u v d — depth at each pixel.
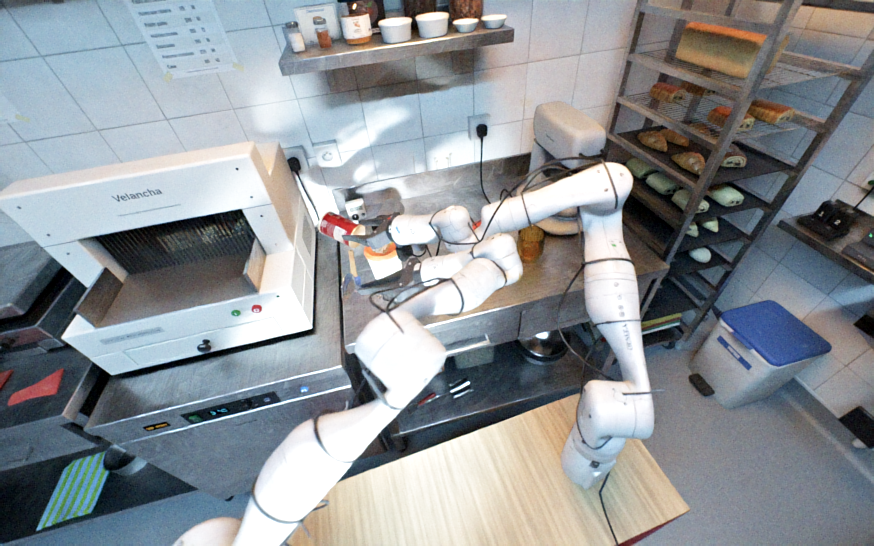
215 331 0.969
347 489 0.812
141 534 1.436
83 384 0.940
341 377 1.015
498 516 0.751
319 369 0.962
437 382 1.608
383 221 0.958
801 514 1.313
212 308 0.912
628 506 0.746
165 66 1.018
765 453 1.468
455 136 1.364
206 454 1.110
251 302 0.929
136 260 0.995
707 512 1.340
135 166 0.838
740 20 0.851
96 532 1.454
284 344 1.034
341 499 0.798
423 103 1.255
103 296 0.907
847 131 1.226
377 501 0.790
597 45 1.264
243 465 1.215
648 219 1.447
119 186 0.817
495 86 1.275
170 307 0.903
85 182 0.798
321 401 1.065
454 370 1.645
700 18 0.943
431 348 0.450
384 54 0.901
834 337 1.397
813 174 1.348
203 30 0.986
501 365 1.645
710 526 1.309
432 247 1.228
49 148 1.083
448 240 0.759
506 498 0.774
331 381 1.016
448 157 1.415
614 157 1.609
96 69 0.987
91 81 1.002
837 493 1.350
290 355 1.004
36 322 0.959
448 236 0.752
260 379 0.954
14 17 0.885
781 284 1.548
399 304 0.473
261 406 1.011
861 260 1.108
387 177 1.410
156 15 0.943
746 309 1.504
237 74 1.071
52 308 1.004
